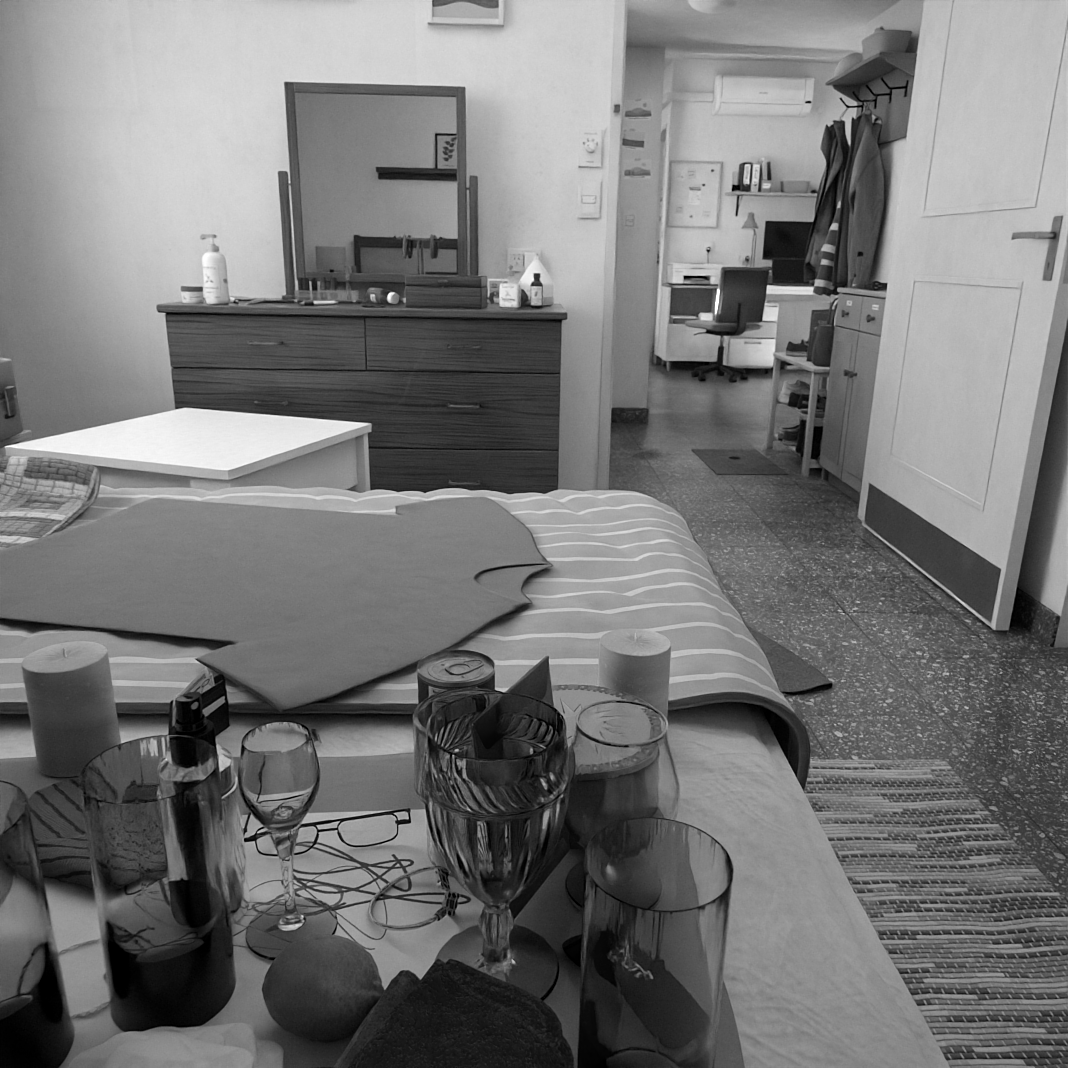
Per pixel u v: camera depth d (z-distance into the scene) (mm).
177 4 2843
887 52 3662
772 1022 559
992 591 2480
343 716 911
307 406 2771
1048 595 2423
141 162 2979
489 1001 499
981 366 2552
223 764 593
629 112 4959
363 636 1017
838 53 4914
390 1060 457
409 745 862
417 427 2801
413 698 906
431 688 757
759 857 715
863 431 3596
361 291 3126
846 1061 535
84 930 613
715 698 907
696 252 8100
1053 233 2196
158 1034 497
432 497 1616
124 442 2135
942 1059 559
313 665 943
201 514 1467
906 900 1425
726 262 8135
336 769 808
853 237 4026
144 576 1187
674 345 7887
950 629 2497
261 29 2872
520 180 3032
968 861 1518
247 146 2974
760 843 733
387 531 1398
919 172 2962
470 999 500
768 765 852
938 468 2808
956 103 2714
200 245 3063
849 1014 570
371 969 529
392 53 2904
